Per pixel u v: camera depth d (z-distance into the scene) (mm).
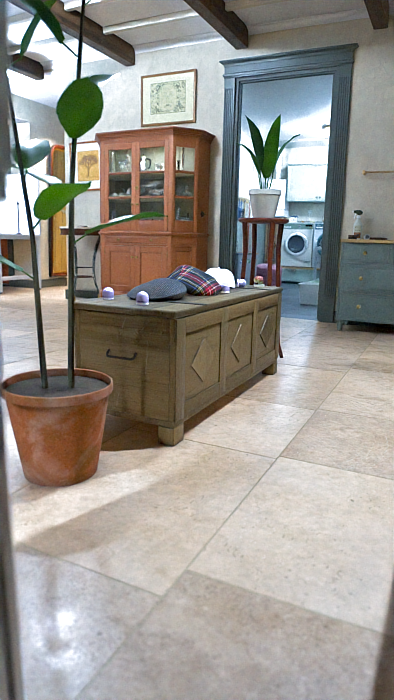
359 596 1058
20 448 1494
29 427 1433
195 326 1867
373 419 2169
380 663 881
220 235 5247
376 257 4185
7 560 550
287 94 6363
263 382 2713
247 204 9354
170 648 909
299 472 1645
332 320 4878
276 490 1520
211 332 2020
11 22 4594
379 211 4544
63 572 1113
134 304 1876
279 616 996
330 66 4486
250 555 1196
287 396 2473
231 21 4403
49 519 1326
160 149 5365
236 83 4913
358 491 1523
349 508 1422
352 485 1561
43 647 900
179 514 1371
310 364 3152
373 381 2788
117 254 5291
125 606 1014
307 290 6289
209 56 4984
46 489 1487
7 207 7417
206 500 1451
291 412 2237
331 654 901
